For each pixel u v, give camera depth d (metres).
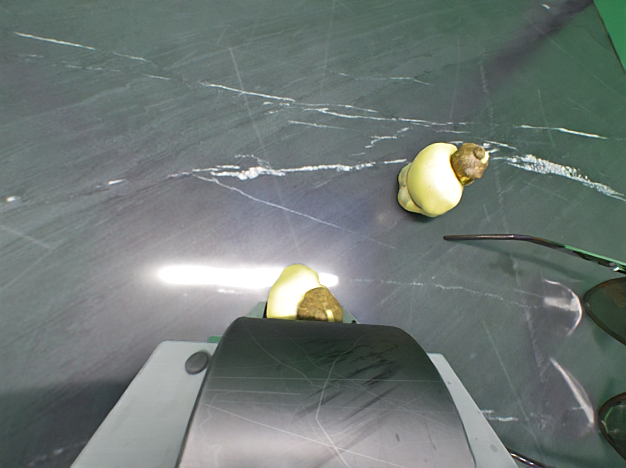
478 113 0.225
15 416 0.107
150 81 0.166
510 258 0.185
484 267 0.178
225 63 0.183
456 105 0.222
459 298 0.167
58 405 0.111
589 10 0.325
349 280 0.155
